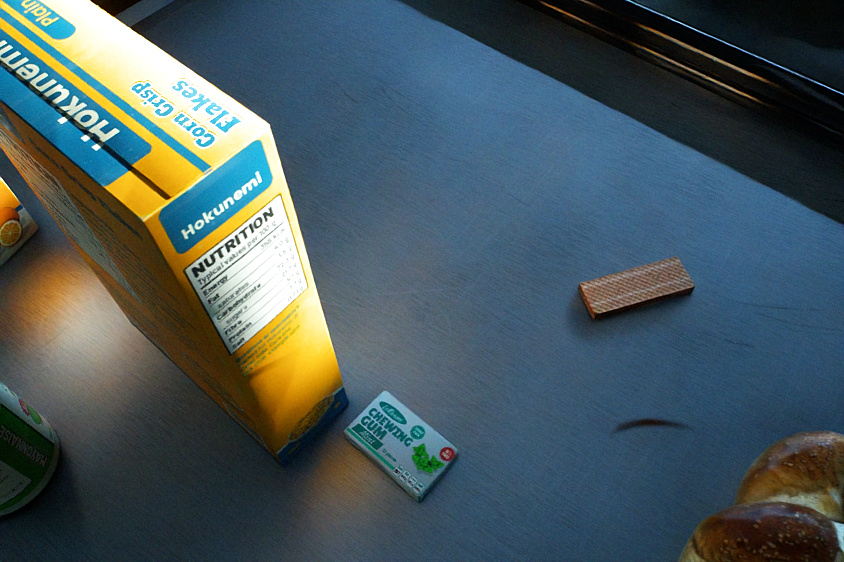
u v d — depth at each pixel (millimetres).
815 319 574
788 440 477
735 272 600
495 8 819
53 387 560
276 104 725
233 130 300
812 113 675
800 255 607
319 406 504
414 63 753
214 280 330
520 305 588
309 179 669
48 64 326
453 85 733
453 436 529
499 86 730
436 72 744
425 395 547
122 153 294
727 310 580
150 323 483
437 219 639
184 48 776
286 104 725
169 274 309
